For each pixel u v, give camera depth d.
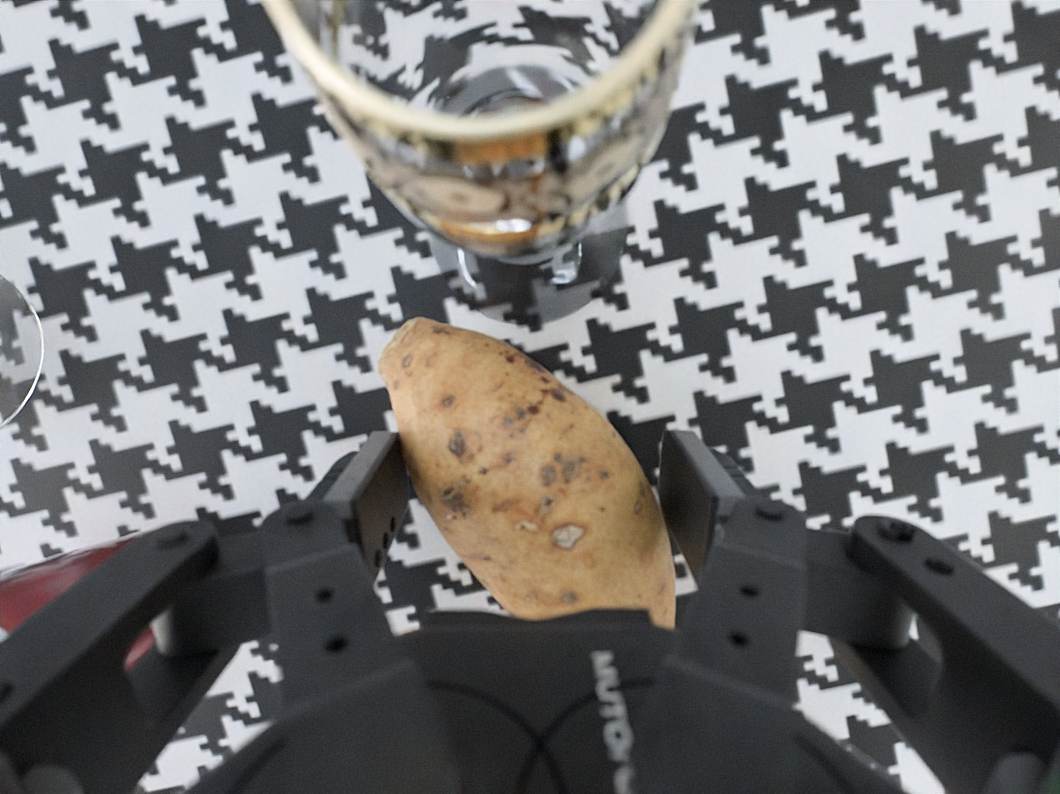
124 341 0.158
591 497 0.112
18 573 0.120
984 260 0.150
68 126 0.152
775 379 0.155
